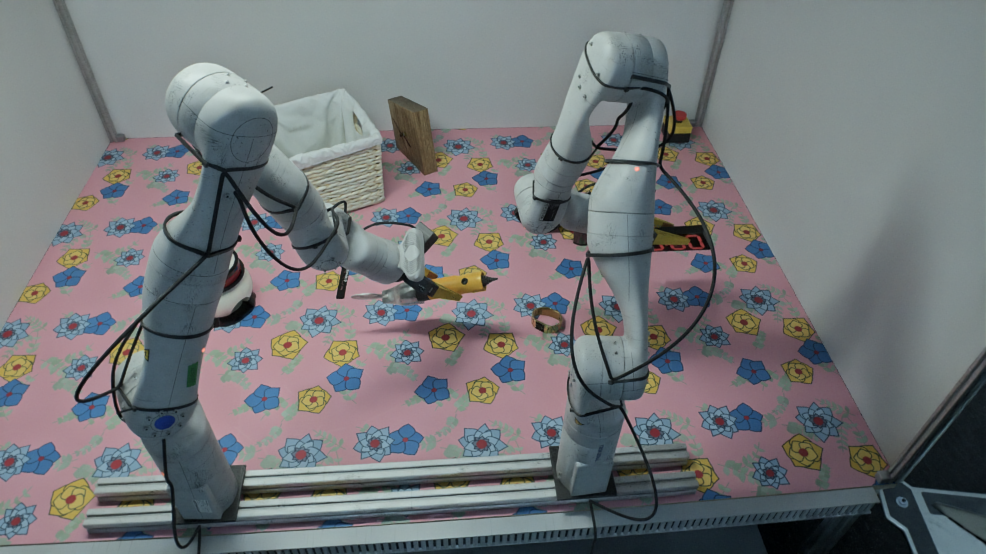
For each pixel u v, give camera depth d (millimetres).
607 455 1074
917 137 1132
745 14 1749
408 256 1138
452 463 1187
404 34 1815
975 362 997
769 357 1422
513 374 1371
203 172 720
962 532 1987
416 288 1189
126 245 1615
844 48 1327
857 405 1335
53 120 1639
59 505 1134
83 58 1753
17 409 1270
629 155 923
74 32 1716
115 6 1689
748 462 1239
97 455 1206
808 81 1465
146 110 1894
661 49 900
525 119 2030
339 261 1016
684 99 2032
